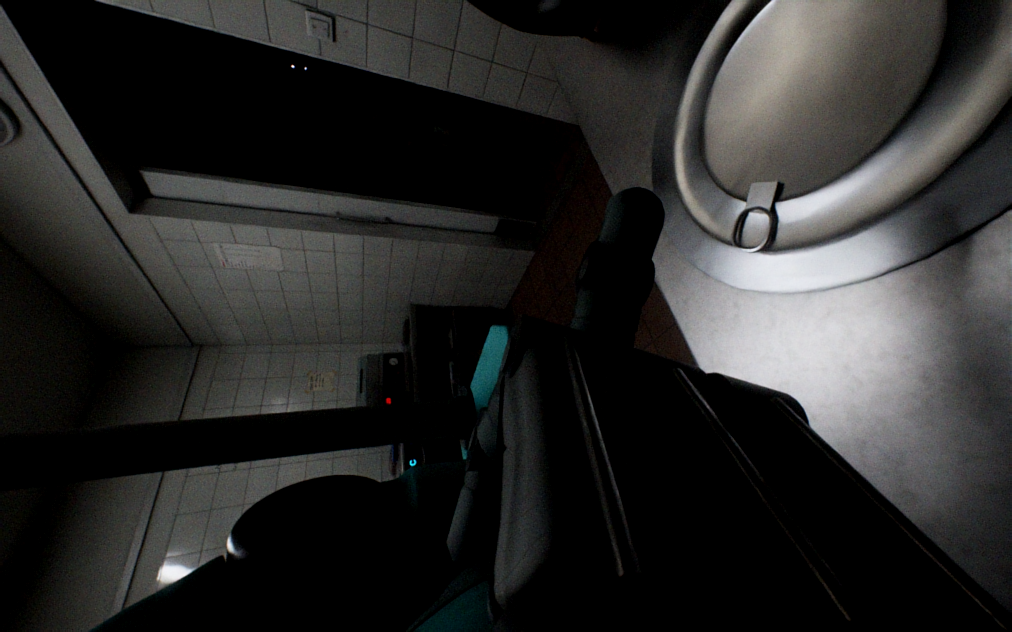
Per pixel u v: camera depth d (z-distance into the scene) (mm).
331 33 1296
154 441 382
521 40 1447
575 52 293
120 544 1945
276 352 2757
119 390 2307
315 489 323
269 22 1244
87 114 1428
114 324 2258
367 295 2536
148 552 1963
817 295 131
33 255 1767
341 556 261
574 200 2074
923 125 106
